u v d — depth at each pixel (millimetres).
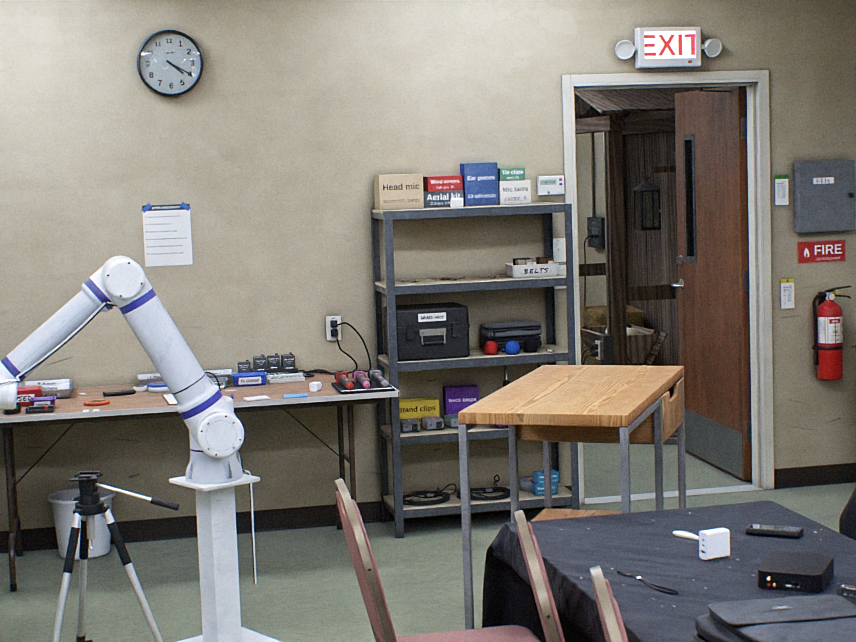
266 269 7312
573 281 7256
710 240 8414
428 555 6857
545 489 5569
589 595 3487
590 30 7537
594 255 12724
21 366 5248
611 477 8377
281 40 7232
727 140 8100
